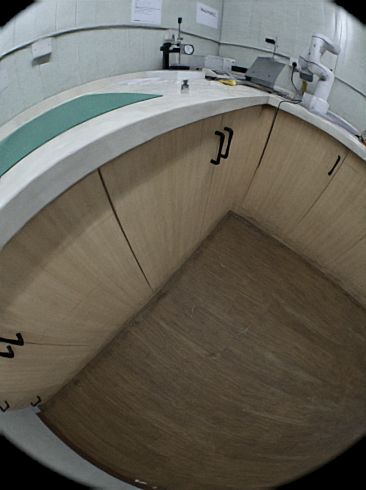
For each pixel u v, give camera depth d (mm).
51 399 425
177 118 271
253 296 934
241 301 918
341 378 496
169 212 523
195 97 314
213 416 513
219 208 1018
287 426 378
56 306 296
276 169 840
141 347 750
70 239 260
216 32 682
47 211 194
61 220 225
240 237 1176
